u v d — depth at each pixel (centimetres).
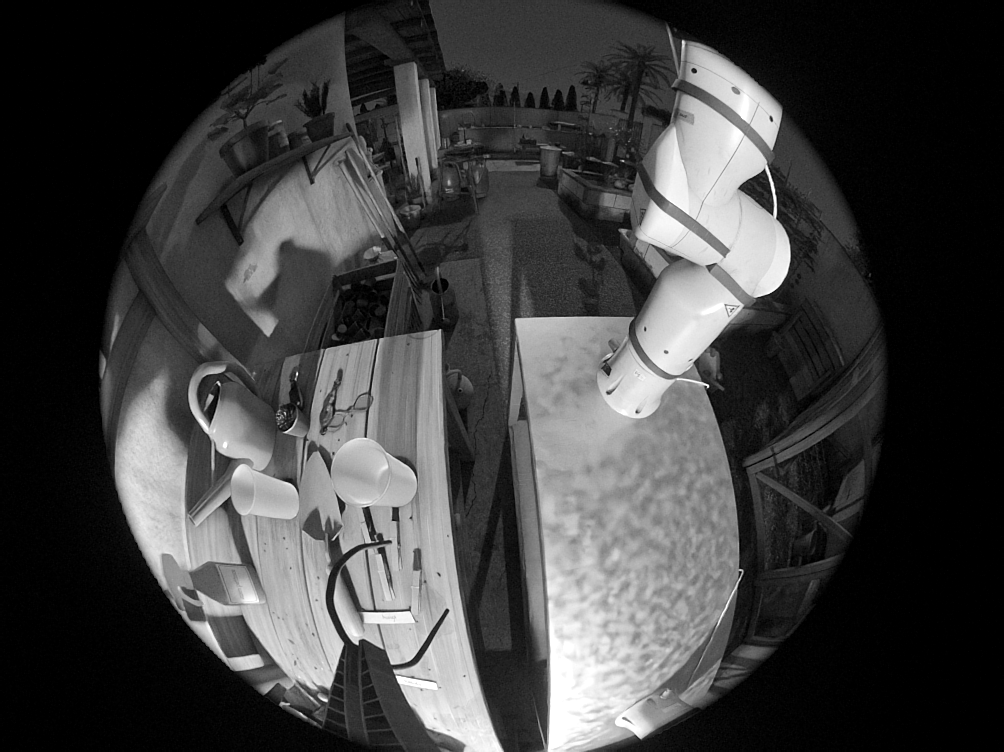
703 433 40.6
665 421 42.8
